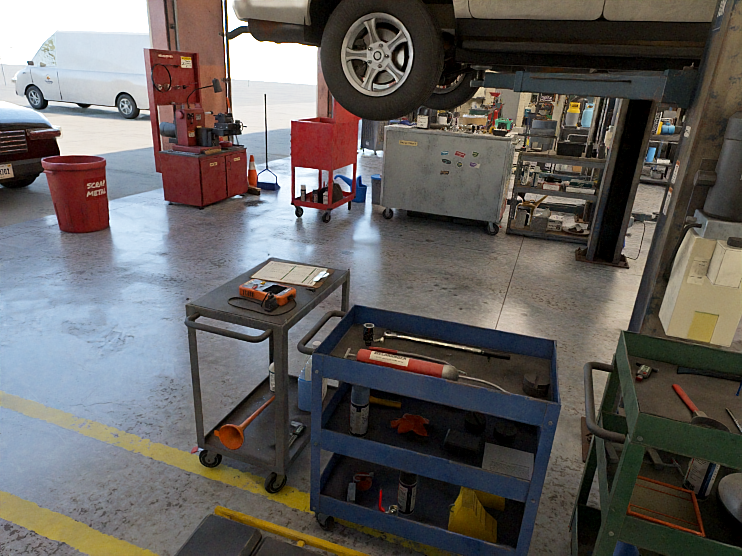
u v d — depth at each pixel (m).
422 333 1.960
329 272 2.295
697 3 2.339
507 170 5.675
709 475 1.419
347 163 6.140
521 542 1.646
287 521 1.995
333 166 5.768
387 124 11.284
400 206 6.115
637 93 2.258
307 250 5.043
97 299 3.753
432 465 1.652
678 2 2.361
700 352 1.529
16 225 5.278
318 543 1.775
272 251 4.958
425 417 1.961
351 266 4.689
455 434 1.823
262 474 2.219
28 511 1.977
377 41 2.935
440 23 3.070
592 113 9.617
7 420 2.461
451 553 1.900
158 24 6.422
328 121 6.348
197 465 2.248
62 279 4.058
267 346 3.247
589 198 5.548
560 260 5.179
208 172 6.186
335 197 6.145
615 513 1.289
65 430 2.416
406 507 1.868
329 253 4.995
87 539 1.875
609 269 5.001
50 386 2.732
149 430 2.446
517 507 1.948
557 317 3.894
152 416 2.544
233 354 3.135
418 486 2.020
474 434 1.883
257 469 2.245
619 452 1.628
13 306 3.577
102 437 2.383
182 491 2.108
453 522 1.807
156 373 2.898
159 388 2.766
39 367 2.893
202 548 1.675
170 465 2.240
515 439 1.869
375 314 1.993
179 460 2.270
